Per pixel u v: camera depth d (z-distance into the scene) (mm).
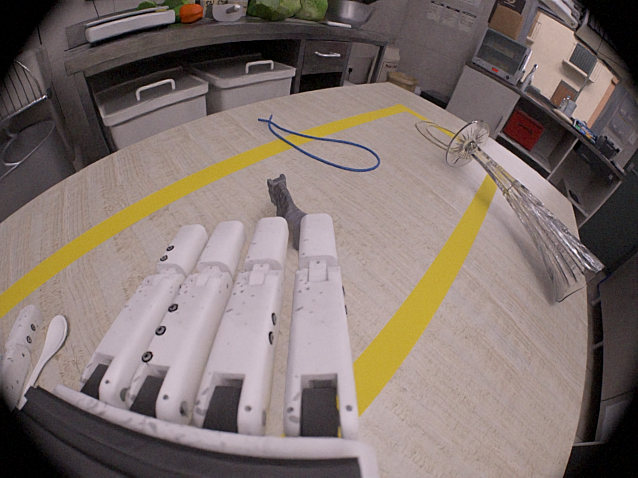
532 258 356
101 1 474
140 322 60
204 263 85
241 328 59
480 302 278
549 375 216
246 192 330
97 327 180
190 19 549
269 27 652
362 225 327
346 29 877
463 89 1590
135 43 405
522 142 1531
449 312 263
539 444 157
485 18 1400
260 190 337
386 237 321
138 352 55
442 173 463
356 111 583
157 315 67
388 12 1725
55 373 135
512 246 363
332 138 464
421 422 182
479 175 502
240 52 961
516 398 198
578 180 1527
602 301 1090
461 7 1476
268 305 66
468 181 468
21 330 55
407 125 591
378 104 656
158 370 51
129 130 578
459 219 377
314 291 69
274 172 367
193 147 381
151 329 63
